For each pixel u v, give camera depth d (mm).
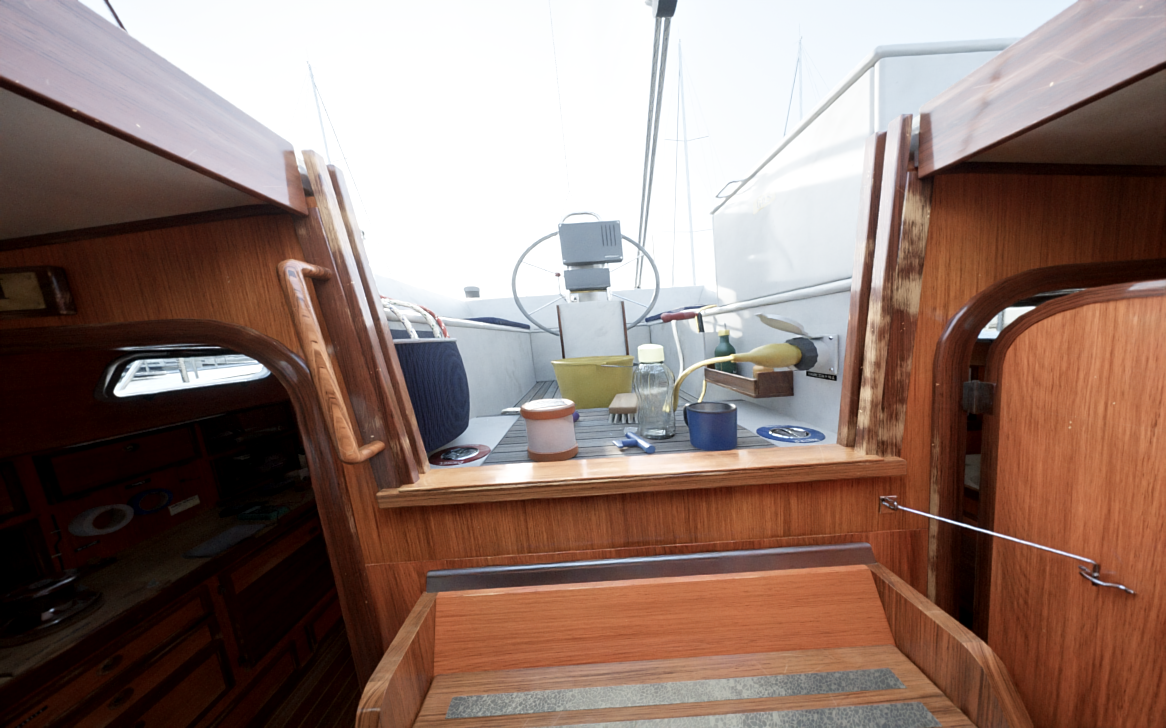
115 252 418
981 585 463
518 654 416
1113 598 336
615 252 1500
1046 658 398
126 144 282
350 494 464
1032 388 385
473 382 951
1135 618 322
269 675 1153
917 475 470
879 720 335
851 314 469
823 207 557
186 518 1336
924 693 357
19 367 767
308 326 360
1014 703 307
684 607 430
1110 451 328
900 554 486
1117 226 429
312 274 383
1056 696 391
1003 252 431
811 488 471
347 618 480
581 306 1540
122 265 420
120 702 807
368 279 444
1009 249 431
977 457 1501
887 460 439
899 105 439
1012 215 425
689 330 1343
